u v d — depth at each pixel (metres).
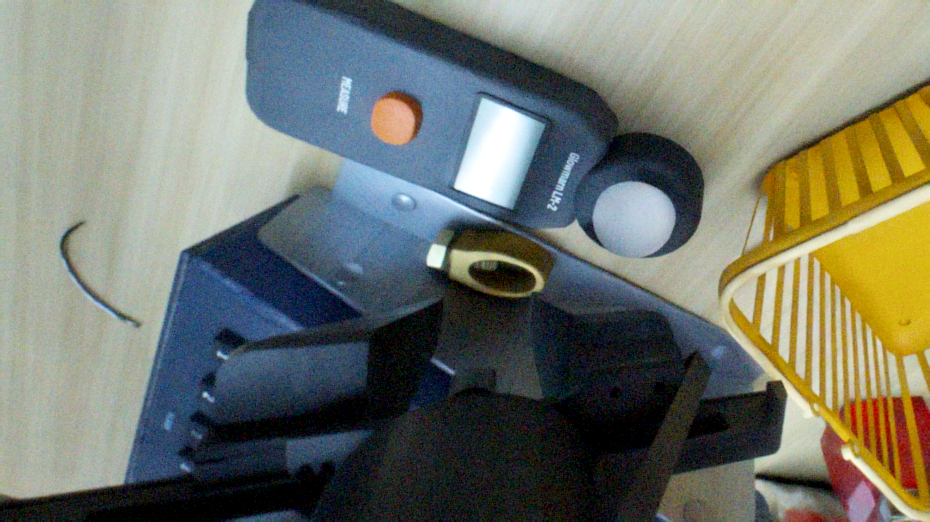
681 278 0.271
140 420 0.253
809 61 0.211
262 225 0.223
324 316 0.212
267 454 0.117
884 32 0.205
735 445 0.150
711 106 0.222
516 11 0.203
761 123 0.225
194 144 0.235
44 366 0.315
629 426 0.146
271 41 0.184
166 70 0.218
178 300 0.212
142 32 0.210
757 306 0.182
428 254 0.238
